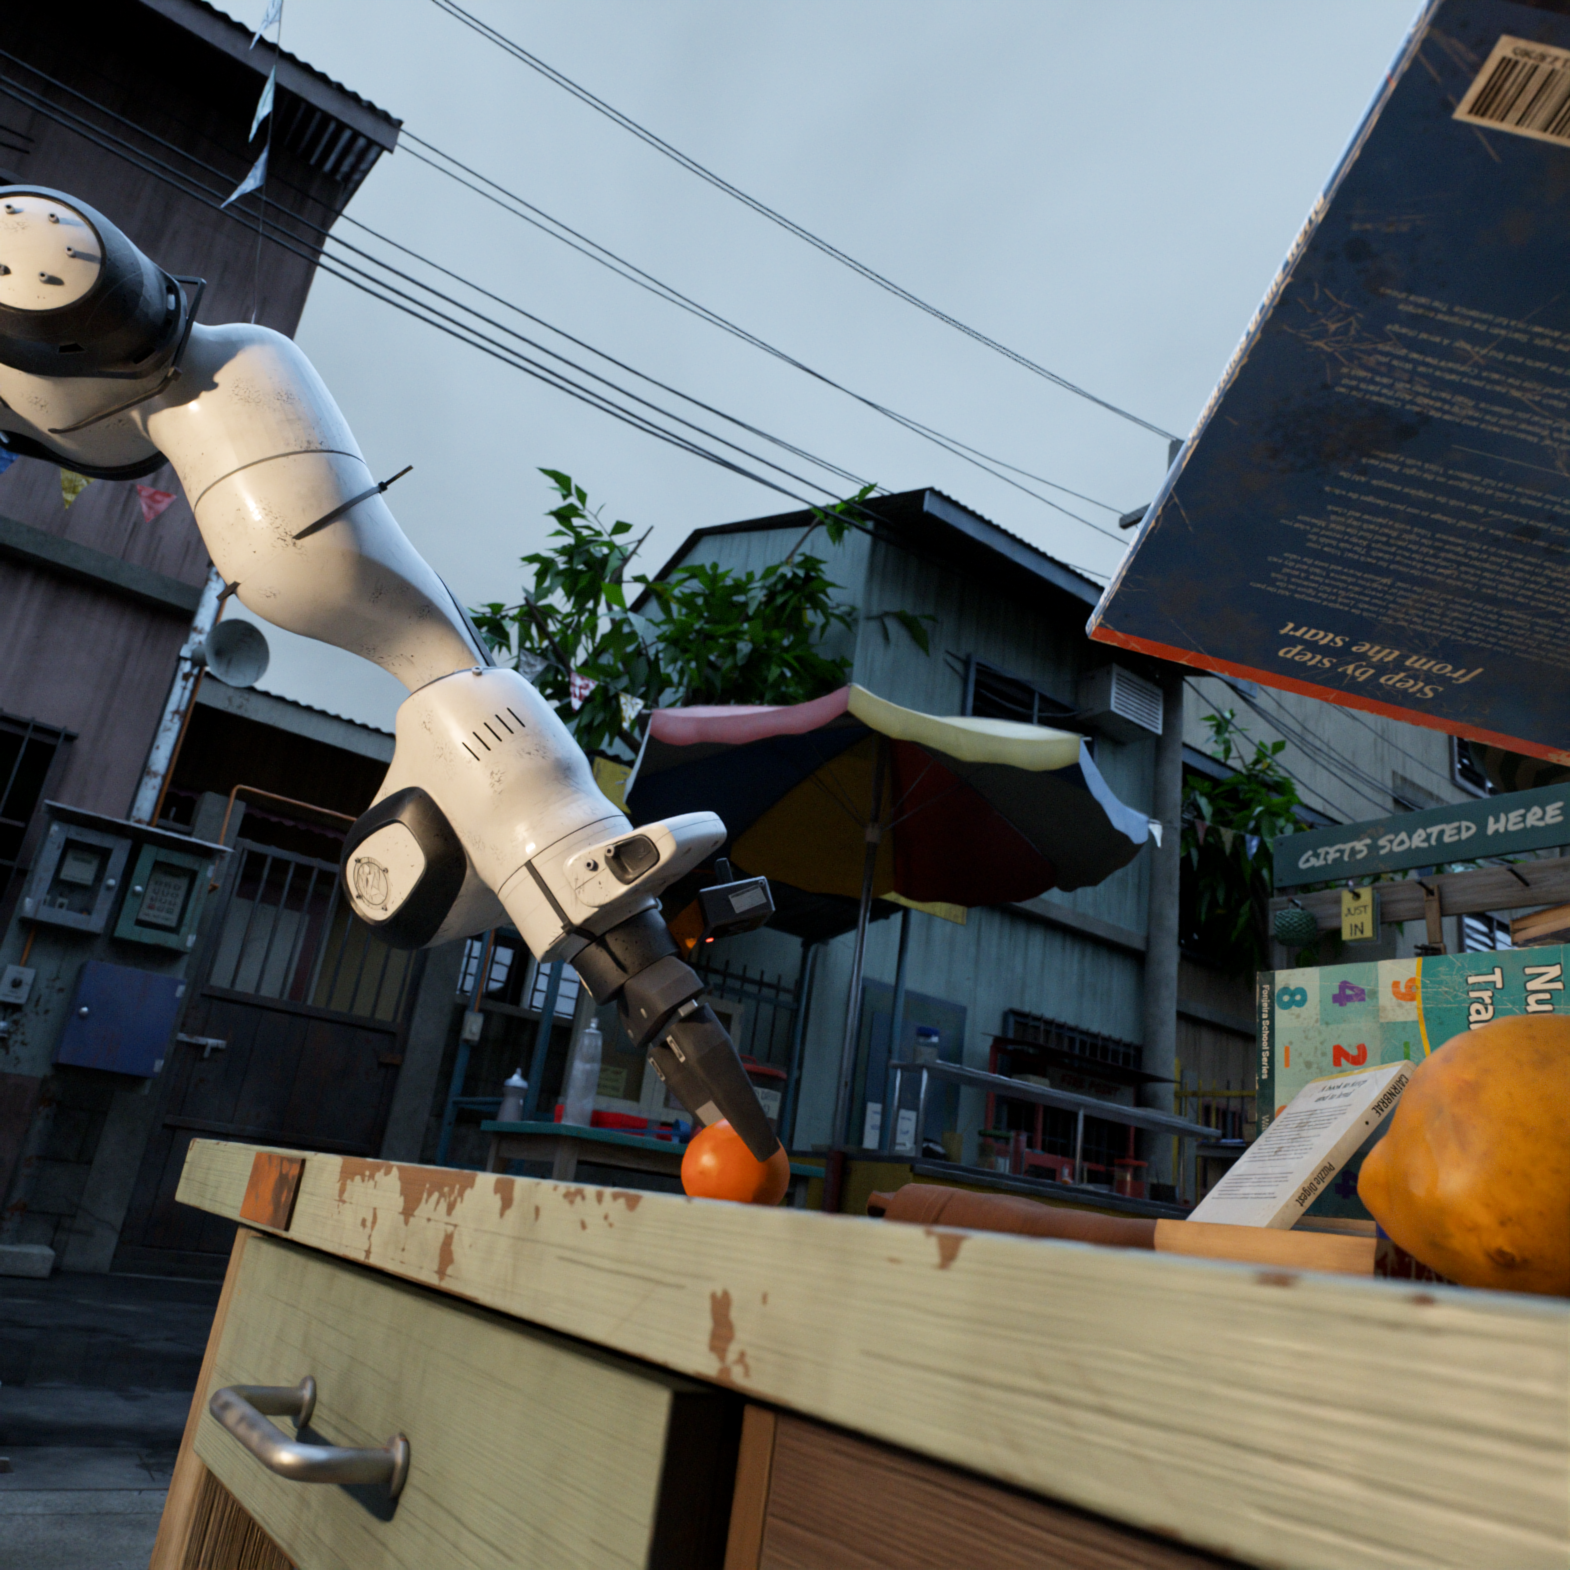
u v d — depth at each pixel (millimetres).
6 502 5383
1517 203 323
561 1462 300
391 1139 5833
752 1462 271
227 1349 555
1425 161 320
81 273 669
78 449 780
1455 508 420
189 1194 640
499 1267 325
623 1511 273
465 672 710
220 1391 428
